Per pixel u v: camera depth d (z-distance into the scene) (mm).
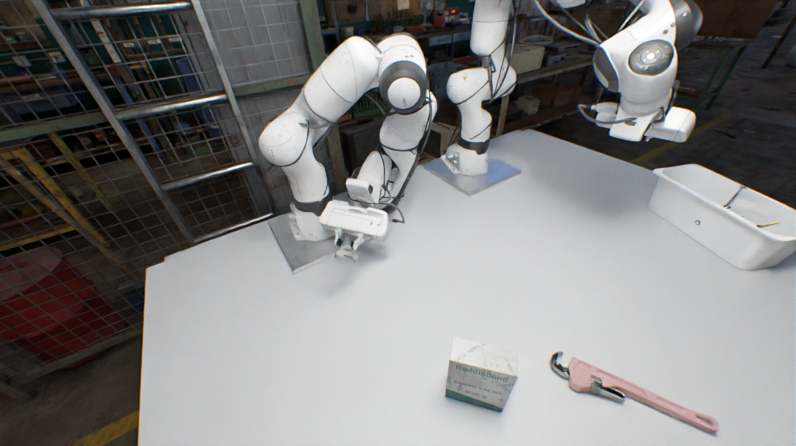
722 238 823
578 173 1235
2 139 932
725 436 526
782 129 3142
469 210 1080
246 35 1168
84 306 1448
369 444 546
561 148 1419
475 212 1069
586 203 1073
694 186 990
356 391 619
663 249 879
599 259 863
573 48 3319
